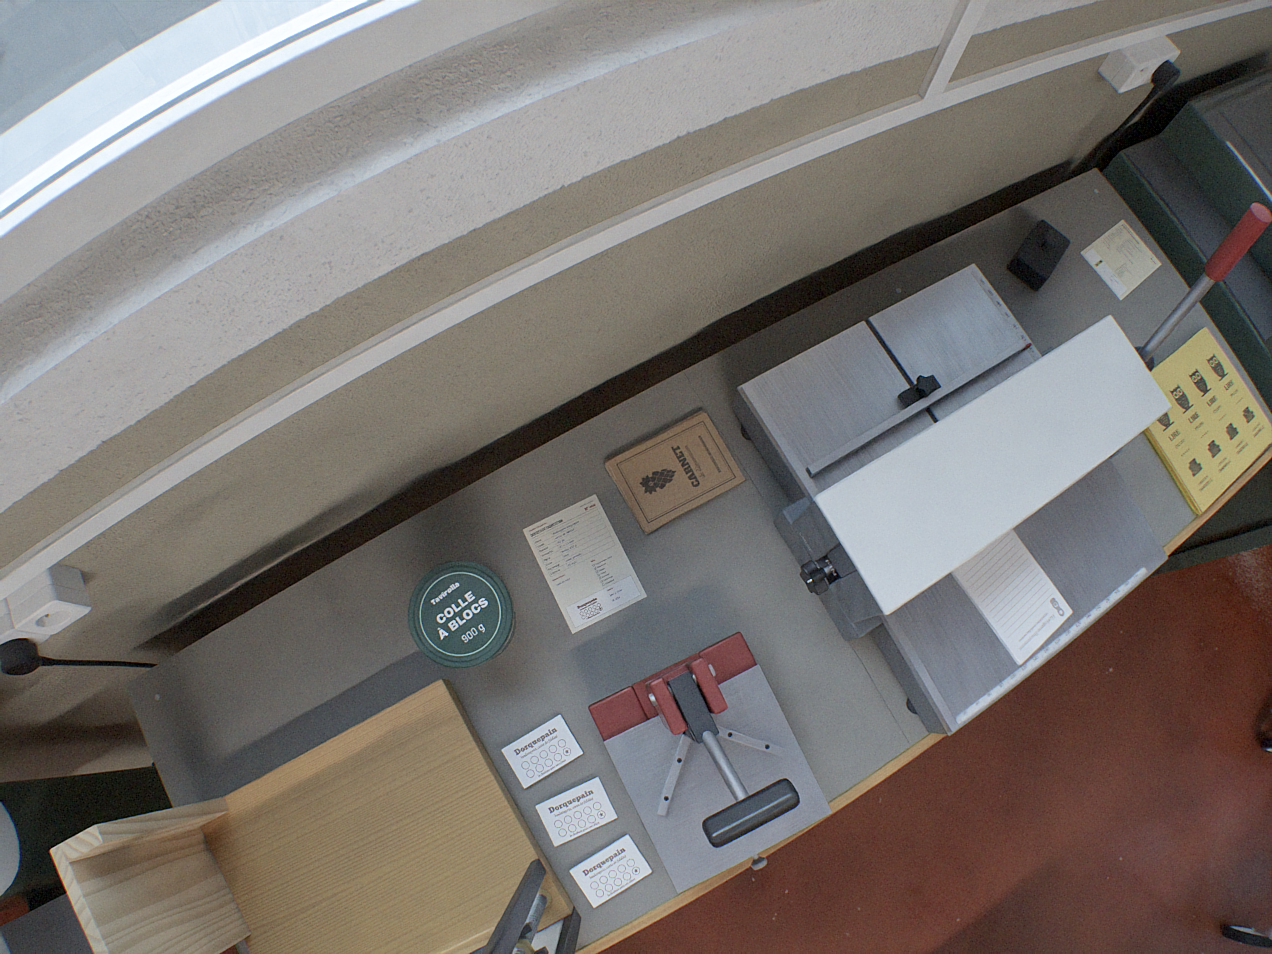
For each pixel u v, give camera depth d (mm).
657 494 939
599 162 587
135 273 446
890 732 881
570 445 966
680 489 942
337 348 622
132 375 490
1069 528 870
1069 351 799
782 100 629
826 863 1644
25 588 602
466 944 616
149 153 389
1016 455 763
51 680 846
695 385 990
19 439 461
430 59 494
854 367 917
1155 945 1571
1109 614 1804
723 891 1625
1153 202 1084
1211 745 1711
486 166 520
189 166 418
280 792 804
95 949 522
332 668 887
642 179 641
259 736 862
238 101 397
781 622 914
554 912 780
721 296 978
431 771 817
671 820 785
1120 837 1652
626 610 914
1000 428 771
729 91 581
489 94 485
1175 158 1090
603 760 868
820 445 890
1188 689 1752
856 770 869
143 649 947
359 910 772
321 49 399
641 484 942
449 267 610
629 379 1077
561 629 907
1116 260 1068
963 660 827
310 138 474
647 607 915
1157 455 983
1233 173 996
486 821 805
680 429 962
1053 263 1015
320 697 877
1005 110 867
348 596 910
